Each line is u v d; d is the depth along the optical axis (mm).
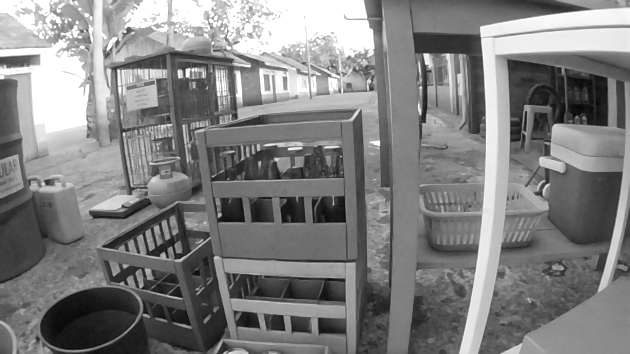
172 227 1707
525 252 671
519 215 660
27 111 6141
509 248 703
